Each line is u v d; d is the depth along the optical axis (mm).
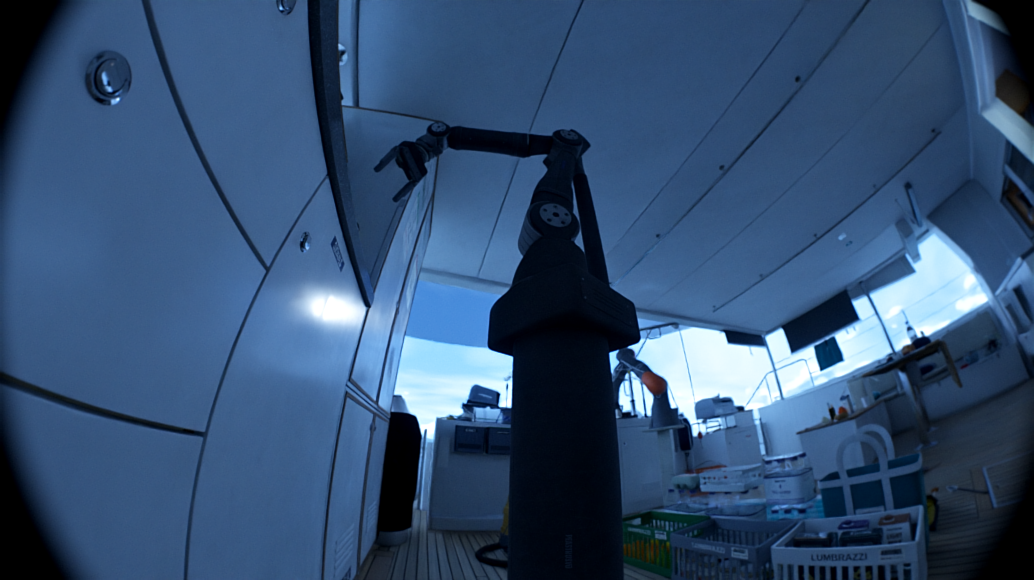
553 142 827
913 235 1475
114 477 51
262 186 205
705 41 952
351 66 1055
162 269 107
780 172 1511
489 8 925
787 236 2044
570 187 681
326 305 424
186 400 129
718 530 851
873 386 2060
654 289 2859
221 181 149
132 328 84
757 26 817
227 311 183
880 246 1969
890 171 1215
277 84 175
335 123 293
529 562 266
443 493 1698
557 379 386
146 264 93
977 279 912
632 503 1933
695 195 1791
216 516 136
